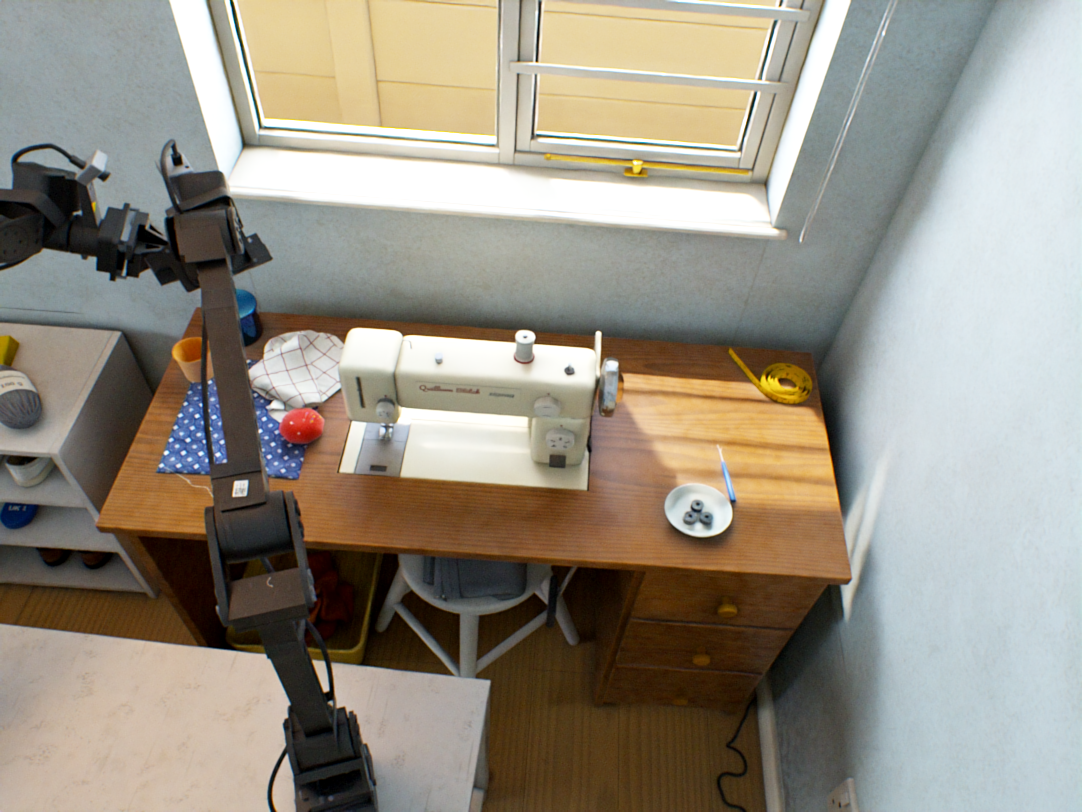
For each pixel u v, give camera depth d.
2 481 1.754
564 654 2.035
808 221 1.490
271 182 1.500
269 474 1.410
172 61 1.307
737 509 1.424
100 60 1.312
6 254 1.103
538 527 1.380
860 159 1.386
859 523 1.502
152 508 1.360
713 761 1.899
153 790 1.214
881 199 1.446
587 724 1.934
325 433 1.473
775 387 1.581
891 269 1.459
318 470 1.424
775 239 1.503
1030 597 0.976
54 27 1.273
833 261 1.559
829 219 1.485
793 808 1.716
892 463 1.386
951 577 1.161
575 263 1.593
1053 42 1.028
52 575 2.036
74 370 1.706
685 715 1.960
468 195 1.510
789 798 1.746
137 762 1.236
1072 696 0.887
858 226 1.494
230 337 0.976
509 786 1.841
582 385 1.299
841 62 1.257
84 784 1.214
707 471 1.470
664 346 1.652
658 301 1.660
